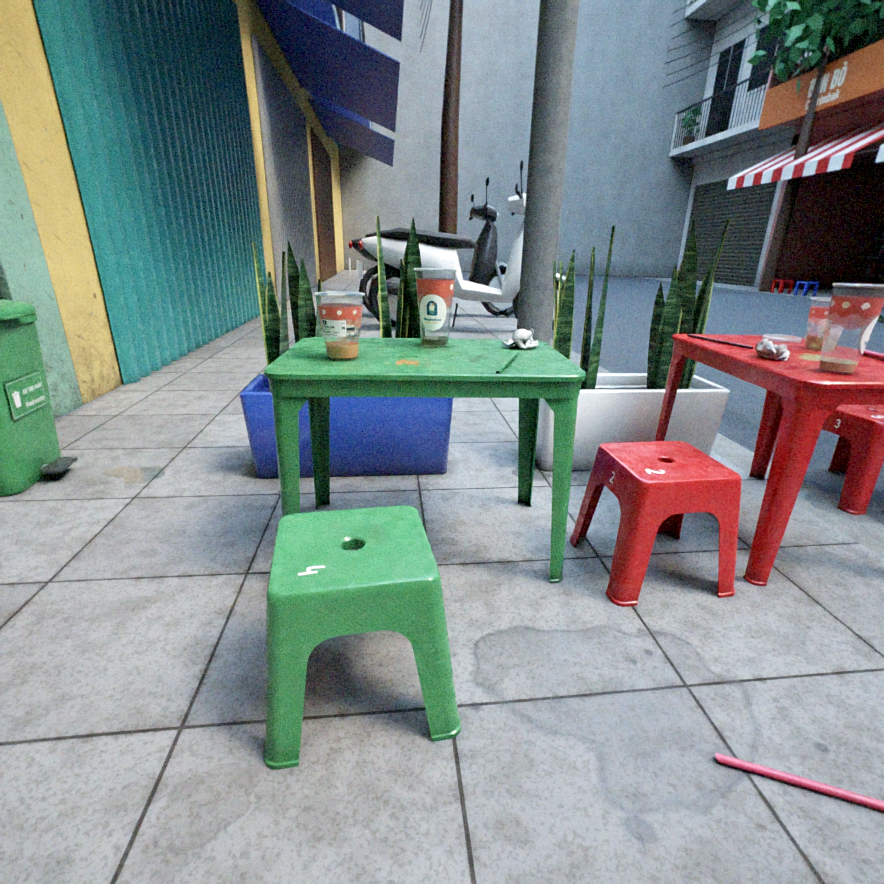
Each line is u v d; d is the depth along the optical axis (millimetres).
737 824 654
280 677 671
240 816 646
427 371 959
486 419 2209
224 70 4232
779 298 9674
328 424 1357
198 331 3504
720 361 1260
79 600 1027
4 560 1148
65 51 2136
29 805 655
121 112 2556
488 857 610
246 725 770
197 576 1114
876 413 1490
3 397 1372
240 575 1122
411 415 1561
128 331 2557
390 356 1082
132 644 919
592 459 1703
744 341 1423
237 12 4669
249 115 4963
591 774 711
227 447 1826
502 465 1743
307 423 1531
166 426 2015
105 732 753
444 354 1117
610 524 1382
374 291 4481
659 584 1134
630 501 1029
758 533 1118
